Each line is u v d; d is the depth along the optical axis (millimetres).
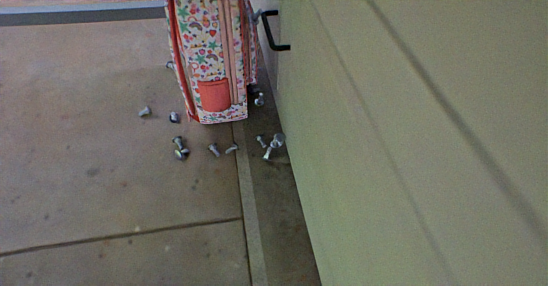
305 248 695
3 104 944
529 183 152
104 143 862
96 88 1001
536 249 153
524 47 147
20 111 928
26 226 707
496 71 163
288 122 765
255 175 812
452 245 215
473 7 173
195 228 717
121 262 663
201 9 640
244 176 809
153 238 698
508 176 163
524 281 162
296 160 739
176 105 963
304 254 686
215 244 695
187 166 823
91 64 1077
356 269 405
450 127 202
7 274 643
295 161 753
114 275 646
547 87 139
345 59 364
